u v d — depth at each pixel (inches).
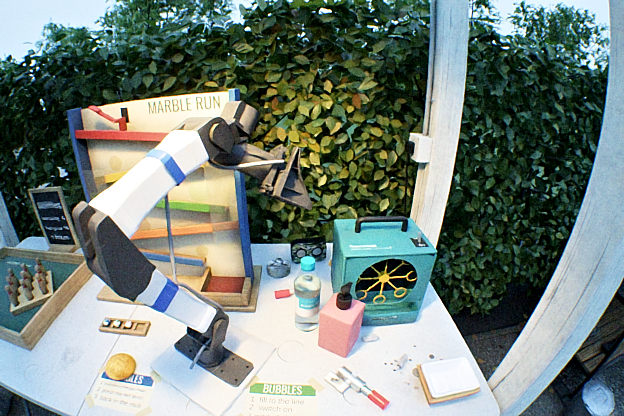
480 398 17.81
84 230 12.11
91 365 20.37
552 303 13.99
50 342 21.57
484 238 56.41
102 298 28.49
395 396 19.41
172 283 16.40
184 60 35.32
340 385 20.82
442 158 33.59
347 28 35.21
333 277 31.38
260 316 28.47
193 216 29.92
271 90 40.65
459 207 48.48
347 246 25.87
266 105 43.12
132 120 25.24
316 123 37.33
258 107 45.79
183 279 32.69
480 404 17.29
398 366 21.70
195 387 19.75
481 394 18.13
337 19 39.31
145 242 31.34
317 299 24.99
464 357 20.20
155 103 24.66
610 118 9.28
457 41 27.31
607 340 35.66
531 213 51.18
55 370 18.70
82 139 25.19
